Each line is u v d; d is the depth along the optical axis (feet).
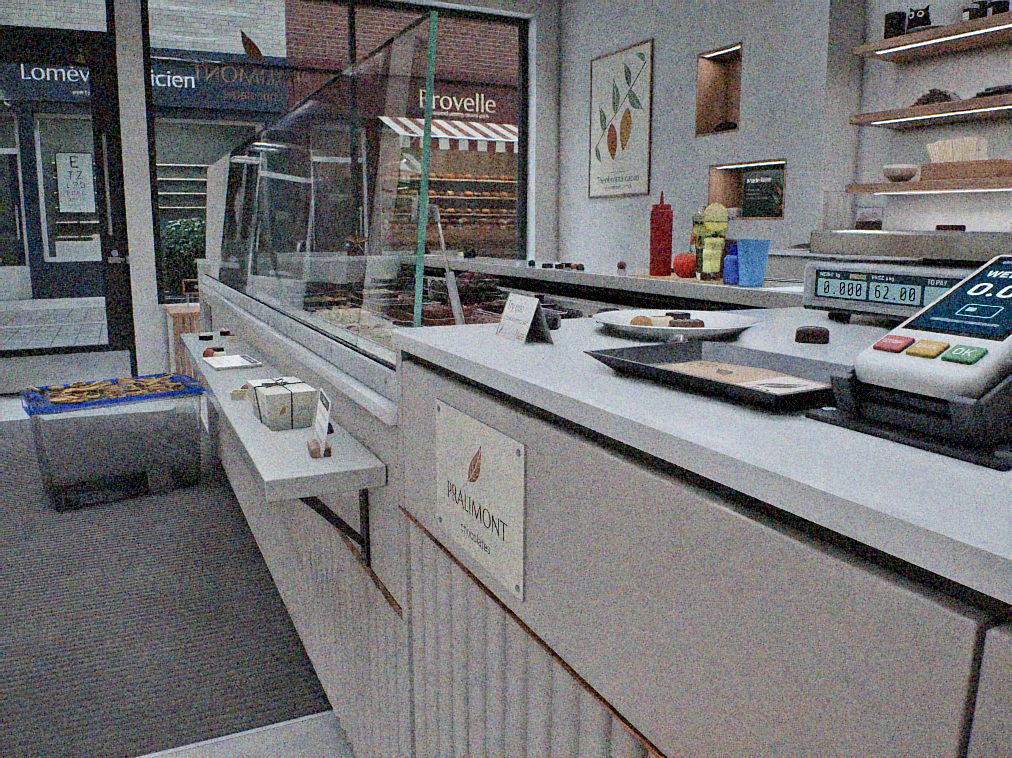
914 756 1.083
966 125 11.026
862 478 1.212
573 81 19.001
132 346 16.430
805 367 2.006
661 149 16.174
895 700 1.108
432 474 2.803
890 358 1.455
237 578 7.370
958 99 10.364
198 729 5.089
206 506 9.297
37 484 10.017
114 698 5.408
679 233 15.878
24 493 9.662
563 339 2.759
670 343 2.302
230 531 8.529
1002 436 1.332
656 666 1.645
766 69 13.386
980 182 9.887
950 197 11.357
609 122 17.732
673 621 1.580
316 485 3.161
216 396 4.611
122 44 15.196
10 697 5.372
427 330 2.996
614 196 17.823
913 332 1.509
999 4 9.817
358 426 3.668
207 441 12.170
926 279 2.915
